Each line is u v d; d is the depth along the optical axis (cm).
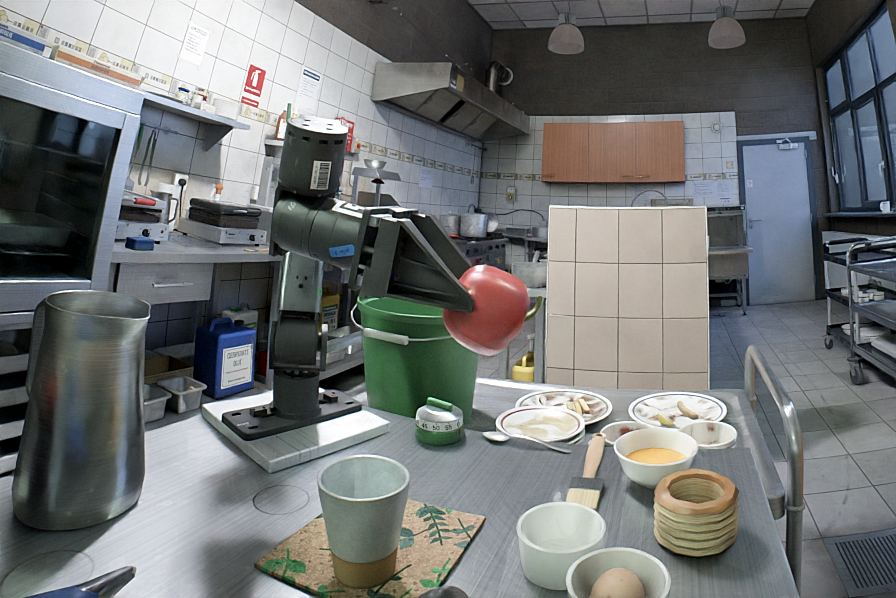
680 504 31.4
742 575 25.7
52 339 22.8
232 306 191.7
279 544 23.7
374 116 386.0
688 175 580.1
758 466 57.7
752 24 655.4
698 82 630.7
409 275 35.1
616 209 208.0
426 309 94.3
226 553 21.1
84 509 18.2
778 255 522.5
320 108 316.4
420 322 72.8
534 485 40.9
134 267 112.4
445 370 72.6
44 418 19.6
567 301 192.2
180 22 202.4
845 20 494.4
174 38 198.1
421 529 30.1
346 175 337.5
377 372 70.0
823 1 569.8
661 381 172.5
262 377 169.5
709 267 476.2
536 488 40.3
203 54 216.8
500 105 499.2
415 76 387.0
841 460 150.2
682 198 568.8
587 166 568.8
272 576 20.4
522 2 610.0
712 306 506.5
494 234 479.1
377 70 393.7
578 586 23.5
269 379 160.5
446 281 35.5
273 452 35.8
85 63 103.6
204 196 204.8
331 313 258.9
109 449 22.0
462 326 34.8
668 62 647.9
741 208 498.5
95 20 153.3
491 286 36.9
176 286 124.4
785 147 574.2
